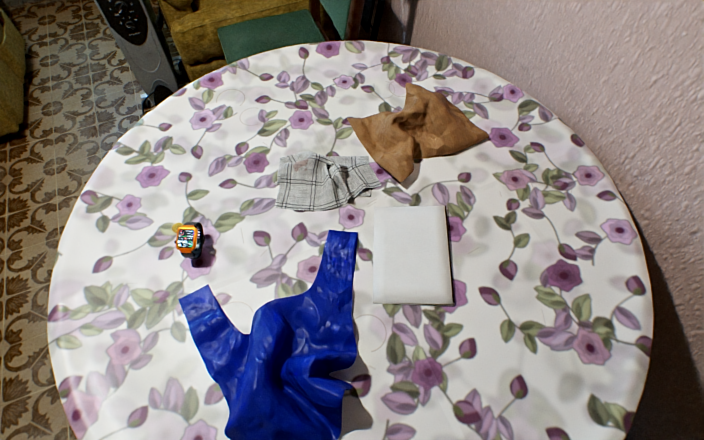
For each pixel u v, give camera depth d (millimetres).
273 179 918
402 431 655
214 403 680
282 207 877
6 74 1966
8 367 1443
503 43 1154
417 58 1120
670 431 1046
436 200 884
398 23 1702
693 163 775
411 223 847
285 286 786
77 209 868
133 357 719
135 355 721
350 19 1389
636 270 782
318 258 816
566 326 739
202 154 958
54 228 1736
